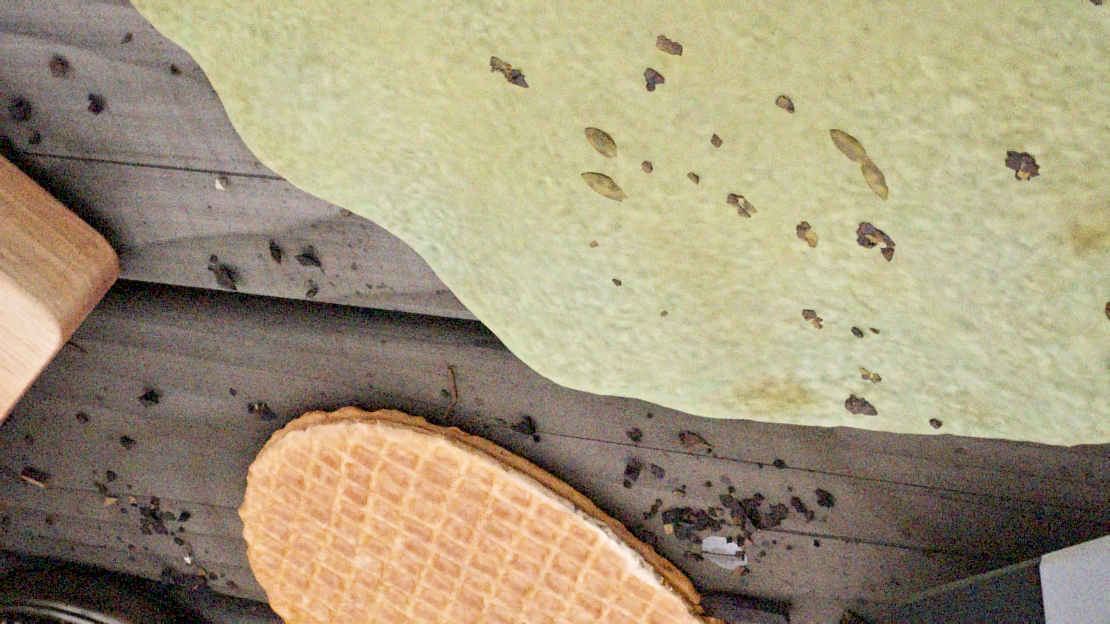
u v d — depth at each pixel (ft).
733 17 0.994
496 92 1.088
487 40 1.068
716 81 1.023
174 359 1.381
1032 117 0.949
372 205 1.203
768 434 1.189
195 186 1.261
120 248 1.330
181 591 1.559
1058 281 1.001
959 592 0.513
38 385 1.468
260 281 1.292
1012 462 1.124
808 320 1.110
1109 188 0.963
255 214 1.255
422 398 1.298
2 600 1.613
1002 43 0.925
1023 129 0.957
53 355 1.304
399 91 1.119
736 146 1.041
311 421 1.346
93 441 1.483
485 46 1.071
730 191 1.059
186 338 1.361
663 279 1.116
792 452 1.190
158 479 1.479
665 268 1.110
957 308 1.051
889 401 1.129
